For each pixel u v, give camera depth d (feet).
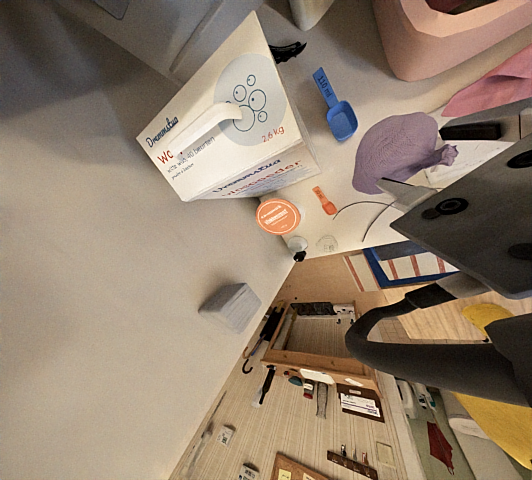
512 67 0.691
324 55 0.890
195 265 0.767
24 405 0.326
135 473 0.411
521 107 0.196
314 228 1.481
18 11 0.542
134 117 0.771
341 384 3.475
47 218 0.437
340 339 4.964
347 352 4.491
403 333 5.478
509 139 0.229
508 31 0.636
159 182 0.761
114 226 0.556
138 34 0.833
